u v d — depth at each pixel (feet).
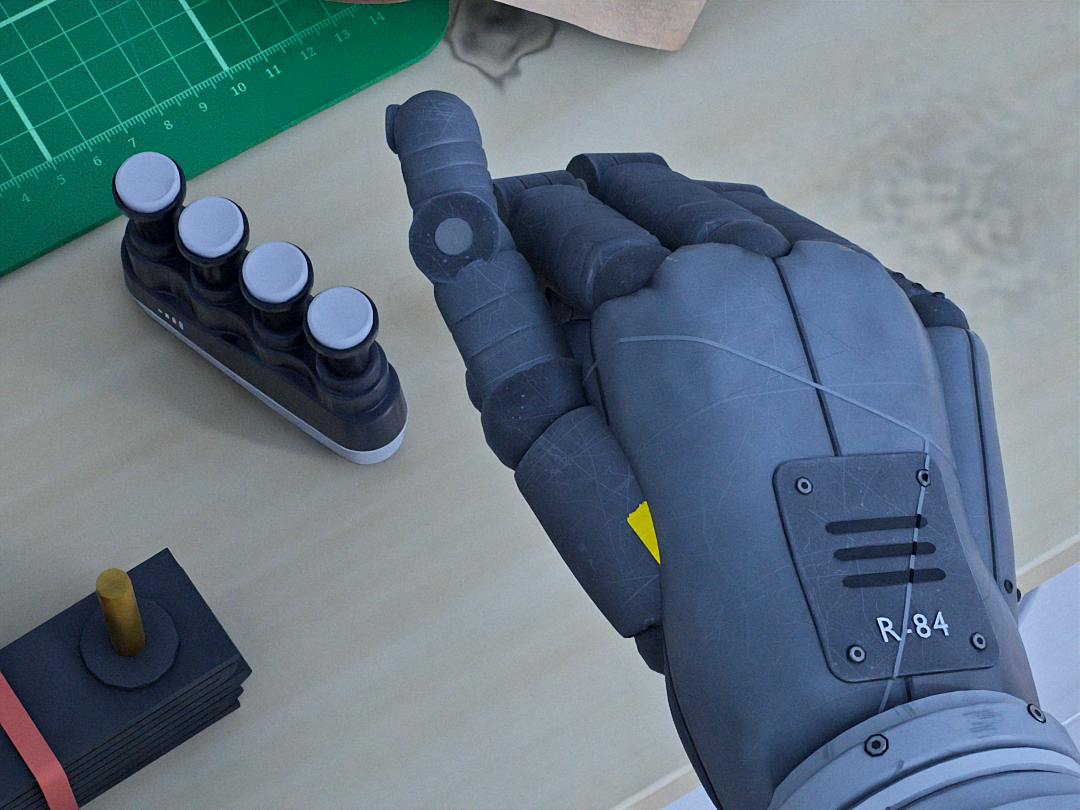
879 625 1.727
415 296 2.561
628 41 2.615
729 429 1.758
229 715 2.420
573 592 2.468
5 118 2.597
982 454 1.853
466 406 2.526
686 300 1.781
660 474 1.762
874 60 2.661
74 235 2.562
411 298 2.560
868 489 1.768
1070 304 2.580
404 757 2.412
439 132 1.863
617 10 2.601
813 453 1.767
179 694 2.310
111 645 2.305
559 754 2.417
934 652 1.733
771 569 1.733
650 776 2.413
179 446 2.503
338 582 2.464
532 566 2.475
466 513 2.490
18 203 2.568
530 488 1.816
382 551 2.476
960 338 1.879
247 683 2.430
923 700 1.701
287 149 2.608
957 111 2.645
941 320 1.890
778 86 2.648
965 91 2.652
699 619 1.738
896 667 1.719
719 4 2.676
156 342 2.537
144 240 2.430
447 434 2.516
